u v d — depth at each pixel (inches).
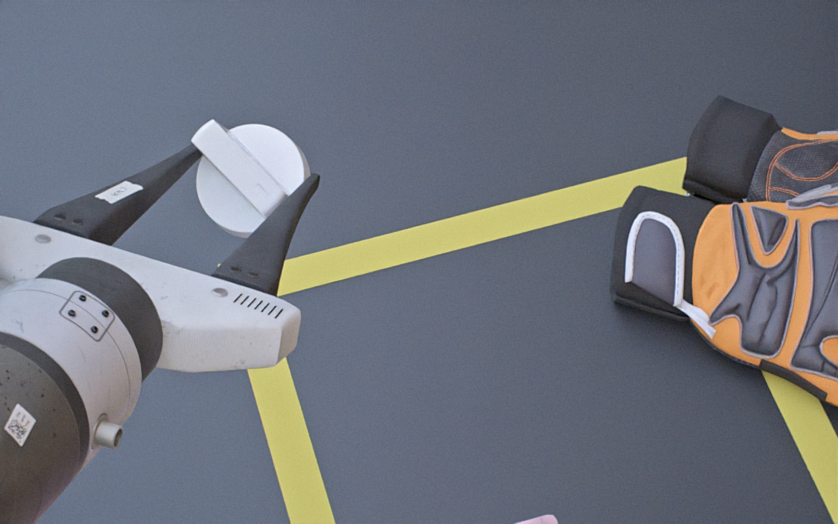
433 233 44.64
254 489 41.02
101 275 26.54
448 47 47.83
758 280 41.59
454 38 47.99
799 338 41.22
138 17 48.63
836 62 47.25
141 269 28.13
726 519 40.35
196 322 27.09
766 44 47.63
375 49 47.85
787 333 41.35
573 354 42.72
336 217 44.98
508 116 46.55
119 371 25.42
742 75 47.09
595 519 40.42
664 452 41.28
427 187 45.41
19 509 22.94
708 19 48.14
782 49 47.53
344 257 44.32
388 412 42.00
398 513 40.61
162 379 42.61
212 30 48.33
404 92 47.05
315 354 42.88
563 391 42.19
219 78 47.44
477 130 46.33
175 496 40.97
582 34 47.96
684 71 47.21
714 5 48.39
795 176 43.63
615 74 47.21
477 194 45.26
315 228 44.82
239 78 47.43
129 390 25.72
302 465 41.31
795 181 43.55
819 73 47.07
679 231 42.28
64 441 23.97
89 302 25.60
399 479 41.07
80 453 24.55
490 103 46.79
